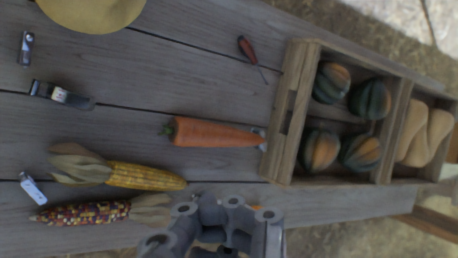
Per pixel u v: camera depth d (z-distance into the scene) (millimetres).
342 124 1085
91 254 1436
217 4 748
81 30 514
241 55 813
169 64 708
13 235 593
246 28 806
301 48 852
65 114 607
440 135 1340
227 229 232
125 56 651
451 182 3751
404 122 1171
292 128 846
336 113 1056
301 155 901
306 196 1066
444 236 1669
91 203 646
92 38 609
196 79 752
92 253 1438
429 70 2928
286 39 889
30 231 608
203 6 728
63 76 593
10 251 595
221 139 750
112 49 634
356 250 2770
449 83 3223
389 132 1096
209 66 766
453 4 2969
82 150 608
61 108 601
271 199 972
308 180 957
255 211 213
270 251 181
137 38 658
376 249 2979
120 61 647
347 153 1015
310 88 827
